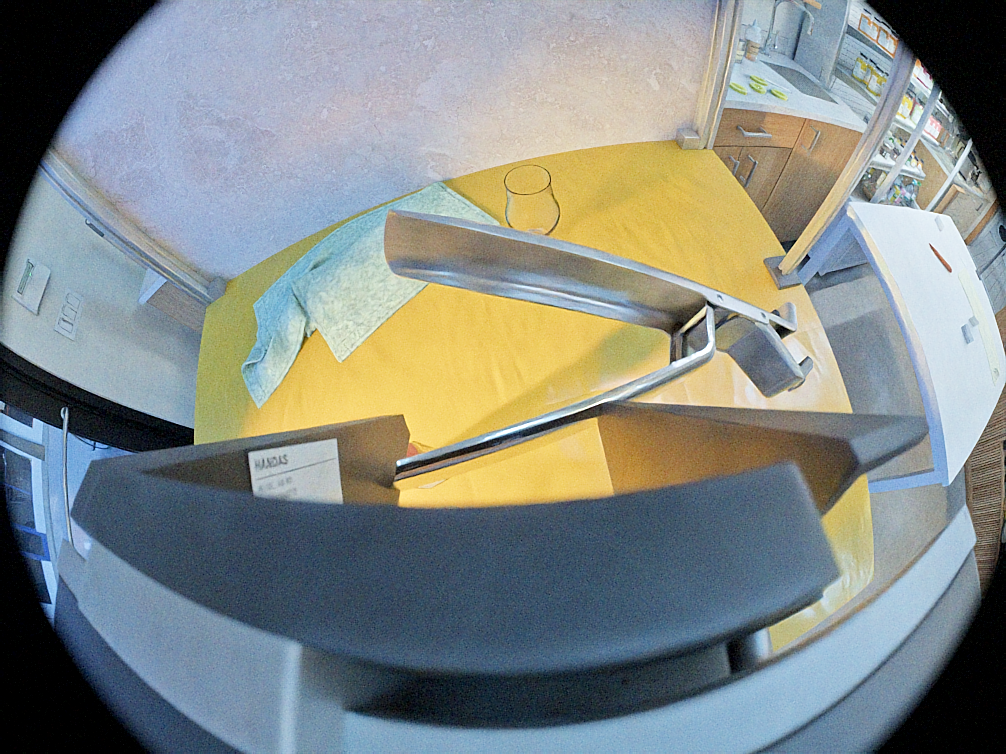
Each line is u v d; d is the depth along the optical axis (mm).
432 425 508
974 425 348
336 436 68
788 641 327
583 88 481
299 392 558
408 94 437
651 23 336
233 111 323
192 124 293
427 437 504
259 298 642
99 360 586
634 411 80
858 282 1290
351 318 576
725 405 455
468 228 123
